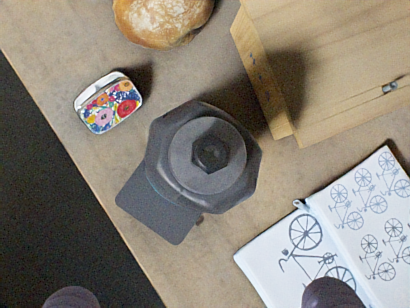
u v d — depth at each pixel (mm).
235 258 547
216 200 309
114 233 1385
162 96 556
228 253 557
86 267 1376
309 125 404
